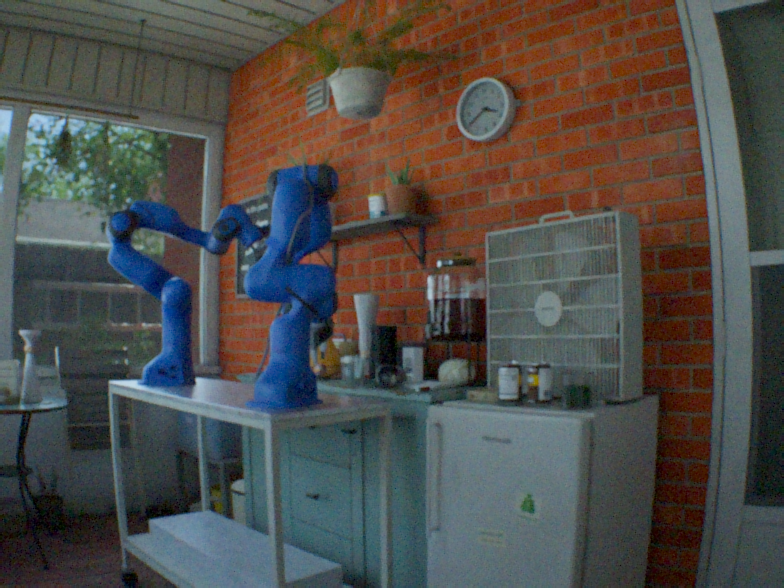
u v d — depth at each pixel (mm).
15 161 2758
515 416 1462
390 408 1717
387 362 2101
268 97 3311
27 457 2722
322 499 2076
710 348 1568
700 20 1577
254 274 1672
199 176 3899
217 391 1932
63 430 2786
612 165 1821
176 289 2064
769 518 1382
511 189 2106
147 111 3304
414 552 1756
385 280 2552
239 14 2936
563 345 1648
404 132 2504
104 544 2516
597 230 1567
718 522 1496
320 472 2088
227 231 2253
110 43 3099
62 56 2902
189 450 3063
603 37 1835
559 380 1652
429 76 2411
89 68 3020
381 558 1689
